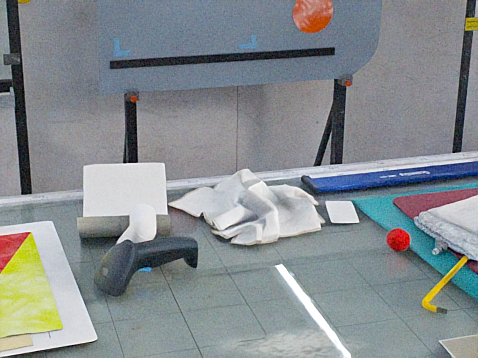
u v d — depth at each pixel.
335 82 3.524
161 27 3.172
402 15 3.893
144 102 3.701
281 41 3.322
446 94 4.086
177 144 3.803
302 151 3.979
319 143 3.990
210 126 3.818
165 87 3.280
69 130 3.652
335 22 3.351
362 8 3.359
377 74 3.955
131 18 3.129
